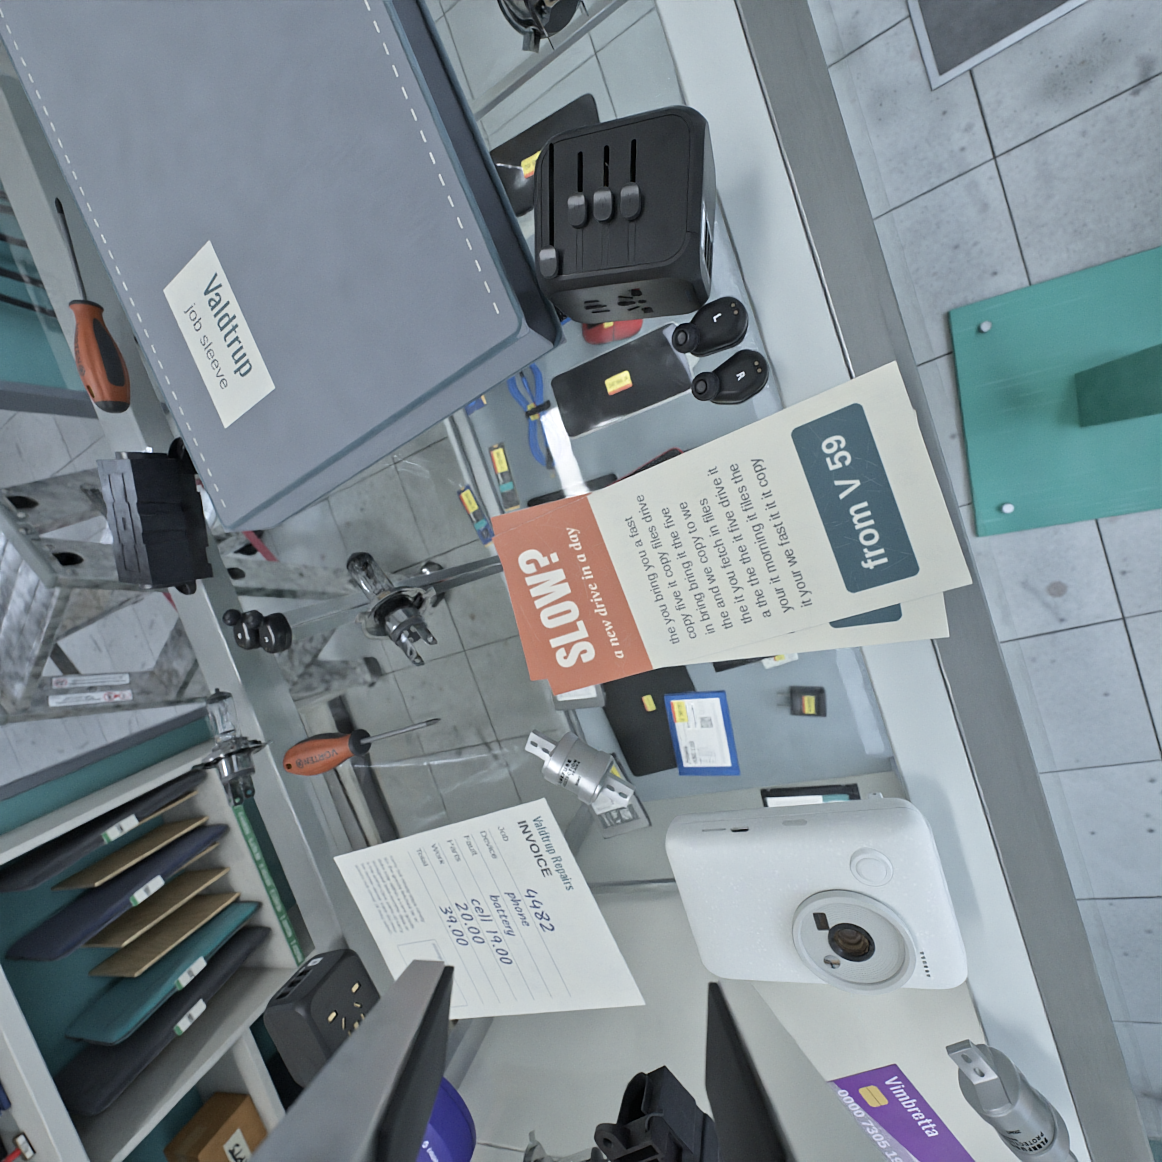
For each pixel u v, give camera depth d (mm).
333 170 240
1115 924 1034
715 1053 87
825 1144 62
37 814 1177
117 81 276
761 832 233
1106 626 950
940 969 211
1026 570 976
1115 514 906
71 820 1007
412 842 353
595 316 231
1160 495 880
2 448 2112
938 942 210
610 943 309
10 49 300
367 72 225
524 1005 345
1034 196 875
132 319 306
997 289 914
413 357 244
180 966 1132
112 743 1327
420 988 86
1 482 2163
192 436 307
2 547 840
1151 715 953
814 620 228
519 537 272
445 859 345
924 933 210
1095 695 975
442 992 86
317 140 240
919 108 905
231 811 1266
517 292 252
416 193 228
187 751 1432
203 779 1282
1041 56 840
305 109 240
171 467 344
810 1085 71
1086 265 868
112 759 1325
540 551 269
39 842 960
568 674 277
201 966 1139
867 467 209
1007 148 875
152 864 1185
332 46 229
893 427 204
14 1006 869
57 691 995
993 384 932
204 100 259
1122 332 859
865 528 214
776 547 227
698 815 259
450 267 229
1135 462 884
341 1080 67
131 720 2155
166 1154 1139
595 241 190
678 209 178
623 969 310
